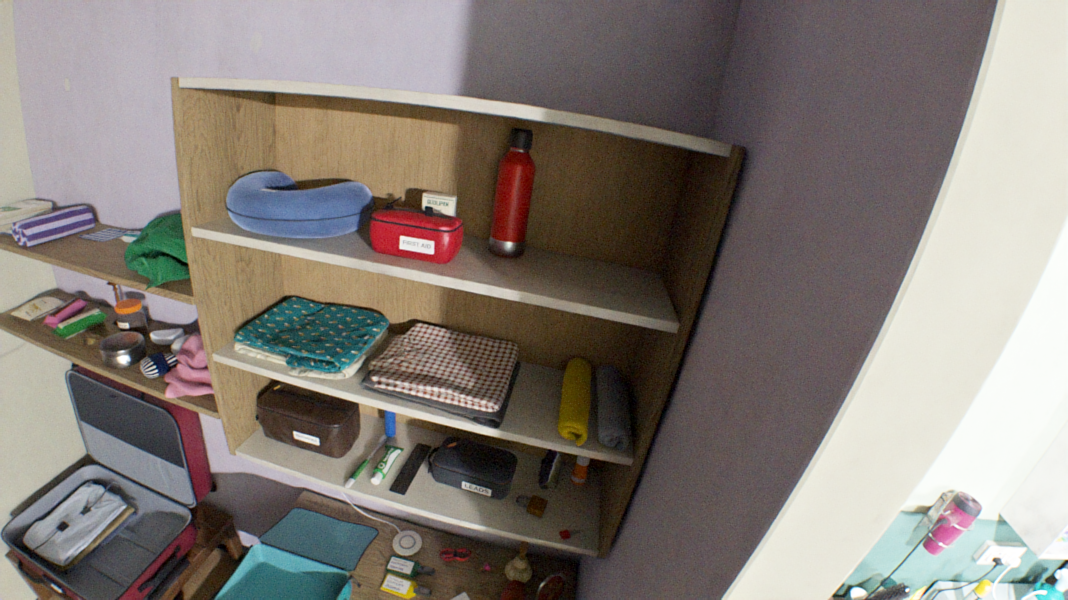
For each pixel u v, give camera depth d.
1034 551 0.848
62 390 1.289
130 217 1.051
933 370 0.252
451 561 1.212
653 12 0.706
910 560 1.114
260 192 0.685
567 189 0.849
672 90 0.754
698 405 0.572
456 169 0.866
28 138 1.006
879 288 0.256
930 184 0.219
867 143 0.288
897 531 1.075
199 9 0.803
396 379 0.788
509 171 0.745
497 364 0.917
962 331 0.239
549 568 1.241
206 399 0.931
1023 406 0.866
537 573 1.220
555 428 0.811
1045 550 0.818
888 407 0.268
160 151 0.956
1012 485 0.959
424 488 0.963
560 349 0.991
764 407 0.386
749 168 0.541
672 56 0.731
